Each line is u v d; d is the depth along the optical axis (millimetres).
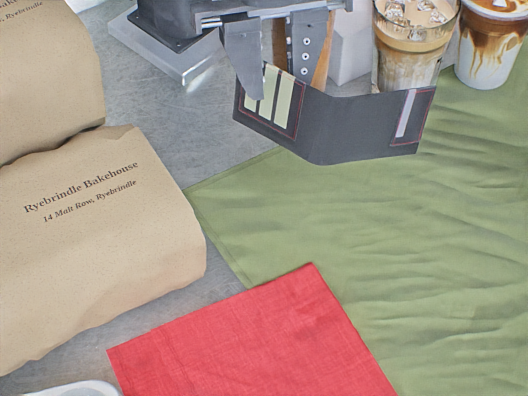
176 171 1100
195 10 927
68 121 1073
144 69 1197
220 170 1102
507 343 970
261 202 1074
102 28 1240
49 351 927
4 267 891
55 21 1013
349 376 942
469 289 1008
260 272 1018
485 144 1126
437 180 1094
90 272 905
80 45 1020
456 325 982
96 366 953
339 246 1039
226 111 1156
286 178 1094
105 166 963
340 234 1049
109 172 957
